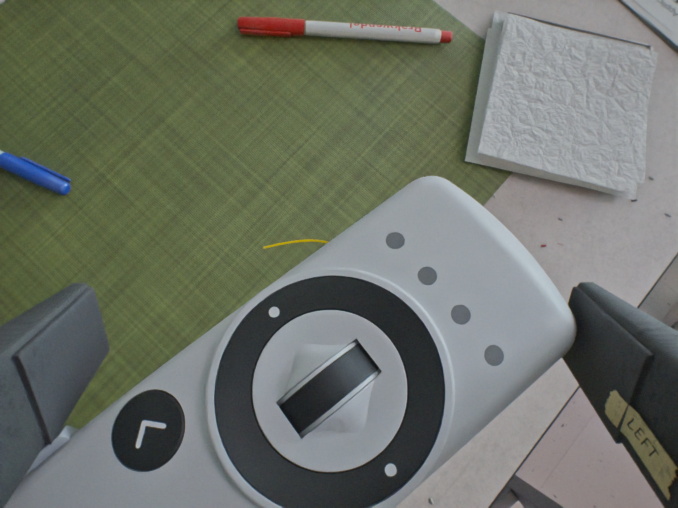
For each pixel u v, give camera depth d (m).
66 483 0.080
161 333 0.270
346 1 0.320
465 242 0.091
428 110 0.305
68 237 0.280
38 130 0.293
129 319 0.271
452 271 0.088
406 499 0.258
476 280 0.088
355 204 0.290
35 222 0.281
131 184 0.288
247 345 0.085
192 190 0.288
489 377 0.084
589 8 0.327
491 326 0.086
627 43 0.310
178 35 0.310
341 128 0.300
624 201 0.298
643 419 0.076
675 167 0.304
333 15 0.317
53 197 0.285
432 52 0.314
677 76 0.318
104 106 0.298
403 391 0.082
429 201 0.095
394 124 0.302
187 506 0.077
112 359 0.266
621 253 0.291
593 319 0.089
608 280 0.287
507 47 0.302
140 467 0.079
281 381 0.084
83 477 0.080
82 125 0.295
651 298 1.116
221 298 0.275
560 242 0.291
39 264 0.276
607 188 0.290
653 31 0.325
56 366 0.084
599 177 0.286
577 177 0.286
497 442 0.265
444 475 0.261
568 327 0.088
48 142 0.292
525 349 0.086
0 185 0.285
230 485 0.078
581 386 0.093
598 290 0.093
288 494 0.077
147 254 0.279
